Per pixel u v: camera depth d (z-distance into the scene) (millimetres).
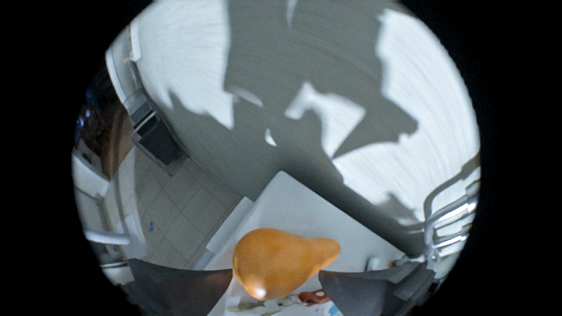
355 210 198
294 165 206
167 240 693
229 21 65
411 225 120
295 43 70
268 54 89
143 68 287
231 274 74
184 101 266
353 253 130
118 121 933
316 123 124
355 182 150
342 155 134
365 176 132
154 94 461
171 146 849
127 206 630
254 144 227
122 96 425
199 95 204
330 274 61
